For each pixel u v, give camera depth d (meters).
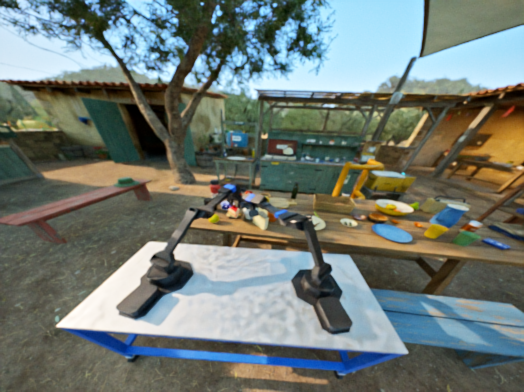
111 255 1.588
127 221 2.152
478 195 3.920
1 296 1.176
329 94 4.267
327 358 0.941
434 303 0.892
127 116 5.004
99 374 0.837
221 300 0.641
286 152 2.996
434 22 1.343
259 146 5.160
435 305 0.881
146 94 4.449
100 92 4.567
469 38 1.511
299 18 1.852
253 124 3.076
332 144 2.999
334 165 2.865
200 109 5.383
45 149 5.114
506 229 2.060
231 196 1.022
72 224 2.029
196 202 2.791
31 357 0.884
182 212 2.444
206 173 4.572
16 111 19.445
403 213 1.224
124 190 2.218
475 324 0.800
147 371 0.856
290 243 1.543
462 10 1.176
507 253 0.927
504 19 1.211
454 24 1.334
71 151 5.309
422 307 0.867
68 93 4.611
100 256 1.570
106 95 4.596
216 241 1.861
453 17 1.257
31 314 1.078
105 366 0.866
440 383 0.868
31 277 1.327
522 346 0.723
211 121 6.264
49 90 4.388
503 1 1.057
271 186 3.322
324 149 3.199
